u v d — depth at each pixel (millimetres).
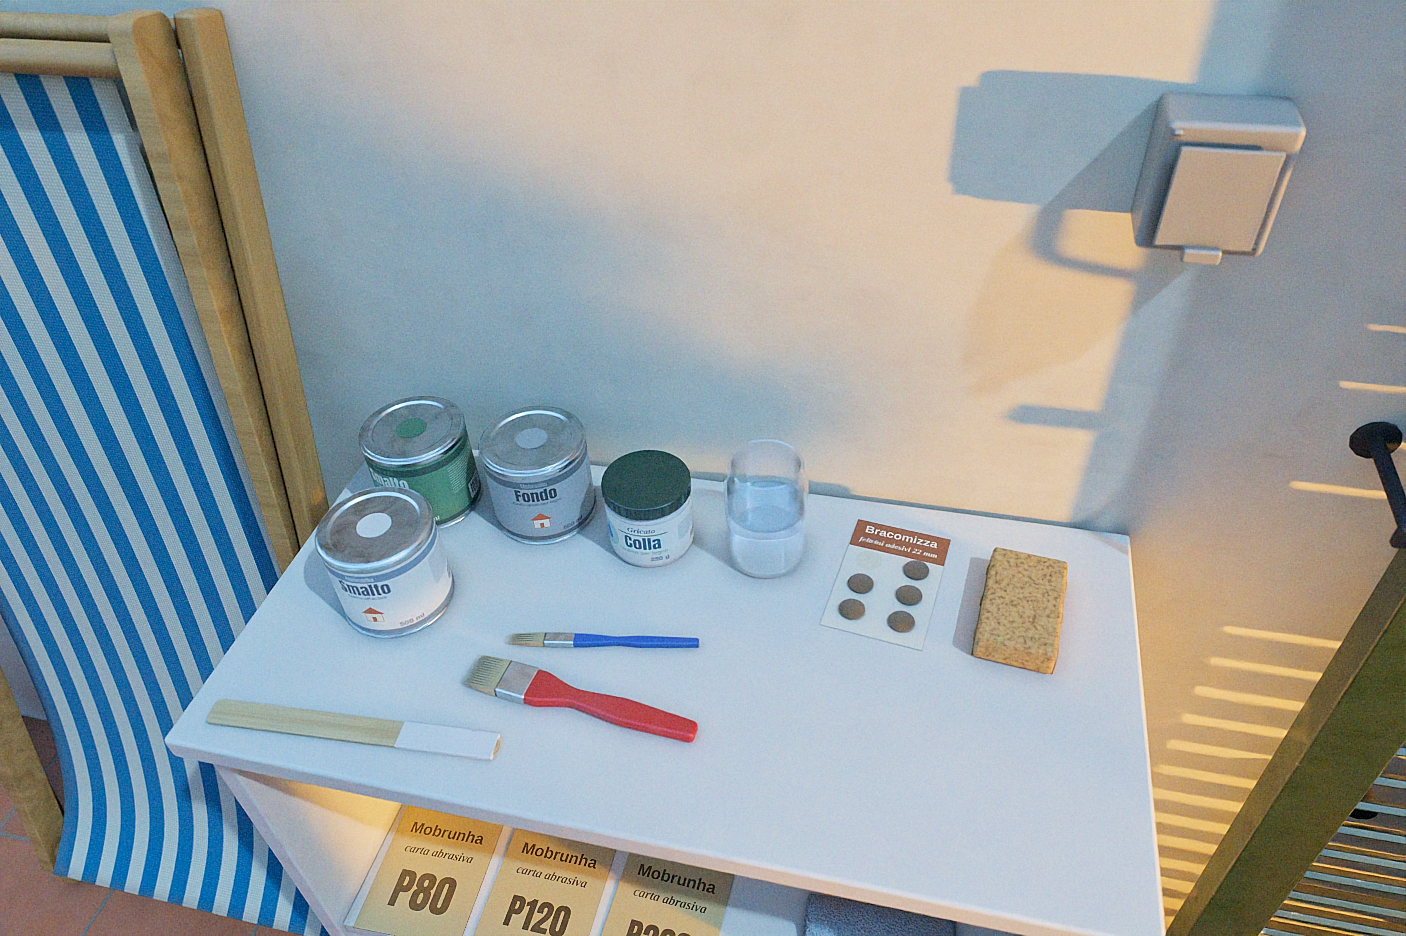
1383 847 1132
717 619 856
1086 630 830
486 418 1013
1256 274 728
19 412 1068
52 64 767
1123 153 693
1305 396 783
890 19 671
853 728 772
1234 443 827
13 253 934
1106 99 672
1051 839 700
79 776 1427
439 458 903
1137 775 732
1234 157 622
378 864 1090
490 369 967
